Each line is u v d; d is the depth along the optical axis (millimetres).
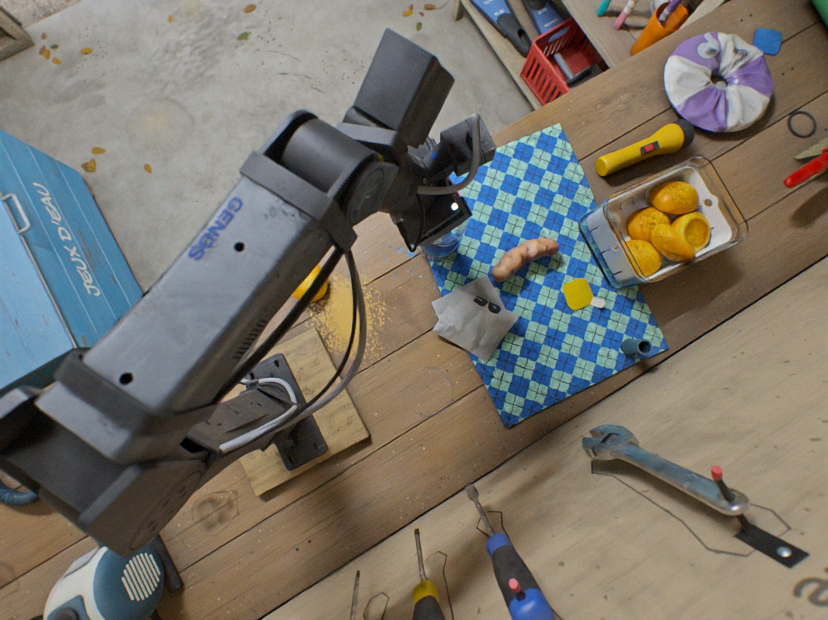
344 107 1626
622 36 1103
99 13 1669
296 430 605
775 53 721
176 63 1644
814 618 213
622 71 717
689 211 615
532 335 649
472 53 1664
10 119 1604
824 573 231
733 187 691
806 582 231
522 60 1519
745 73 684
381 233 674
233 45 1657
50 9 1678
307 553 608
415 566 490
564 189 683
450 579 426
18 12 1675
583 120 704
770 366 462
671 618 256
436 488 622
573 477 477
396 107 264
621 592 294
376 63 259
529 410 634
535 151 690
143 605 515
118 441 175
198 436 275
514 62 1518
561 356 646
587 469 476
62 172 1421
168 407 185
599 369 644
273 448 610
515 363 643
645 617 266
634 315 656
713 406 451
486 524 409
